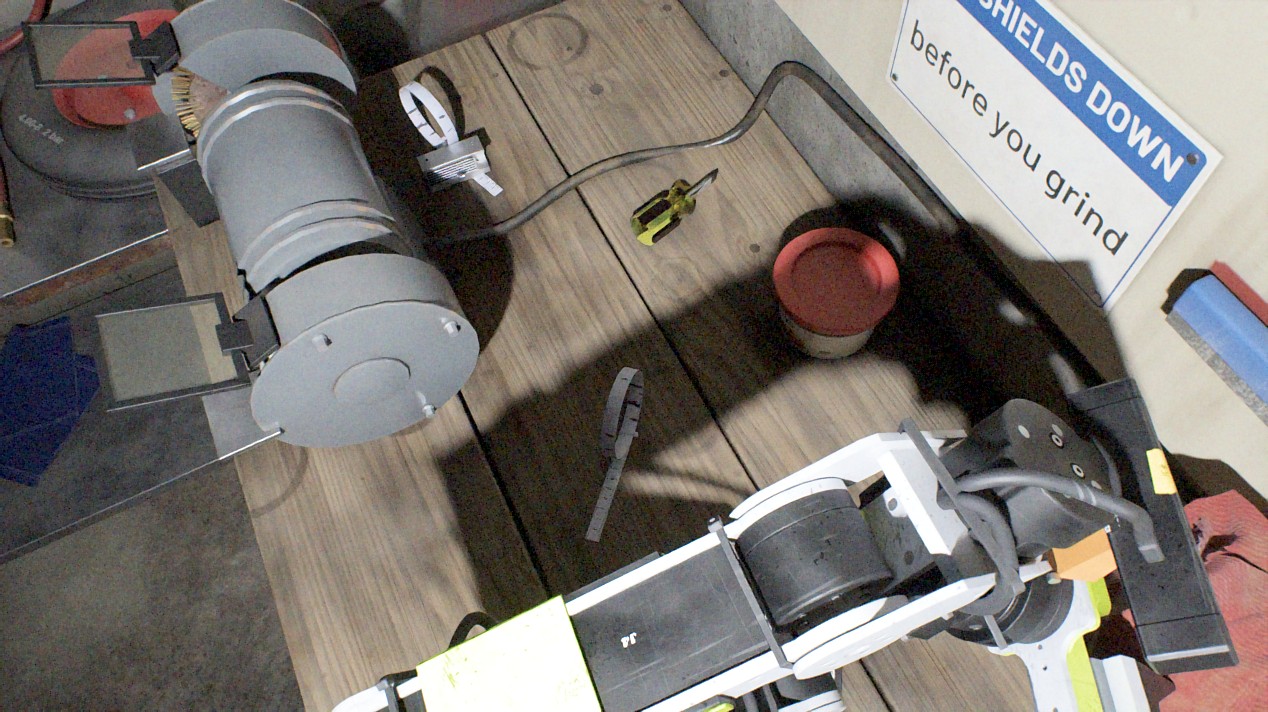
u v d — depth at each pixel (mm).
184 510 1825
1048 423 392
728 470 819
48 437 1715
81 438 1715
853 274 829
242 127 764
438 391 767
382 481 839
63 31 1258
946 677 721
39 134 1162
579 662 383
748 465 821
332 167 750
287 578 801
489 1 1356
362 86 1091
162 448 1692
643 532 797
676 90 1049
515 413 863
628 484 820
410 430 862
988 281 766
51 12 1418
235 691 1645
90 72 1268
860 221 935
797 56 909
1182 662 358
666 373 871
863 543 370
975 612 371
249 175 740
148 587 1752
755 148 998
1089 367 666
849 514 377
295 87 794
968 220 719
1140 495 386
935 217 758
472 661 398
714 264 928
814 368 862
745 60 1027
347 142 793
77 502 1652
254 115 767
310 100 791
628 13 1118
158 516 1823
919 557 399
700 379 866
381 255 679
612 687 378
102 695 1660
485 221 978
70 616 1736
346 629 775
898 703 714
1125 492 390
